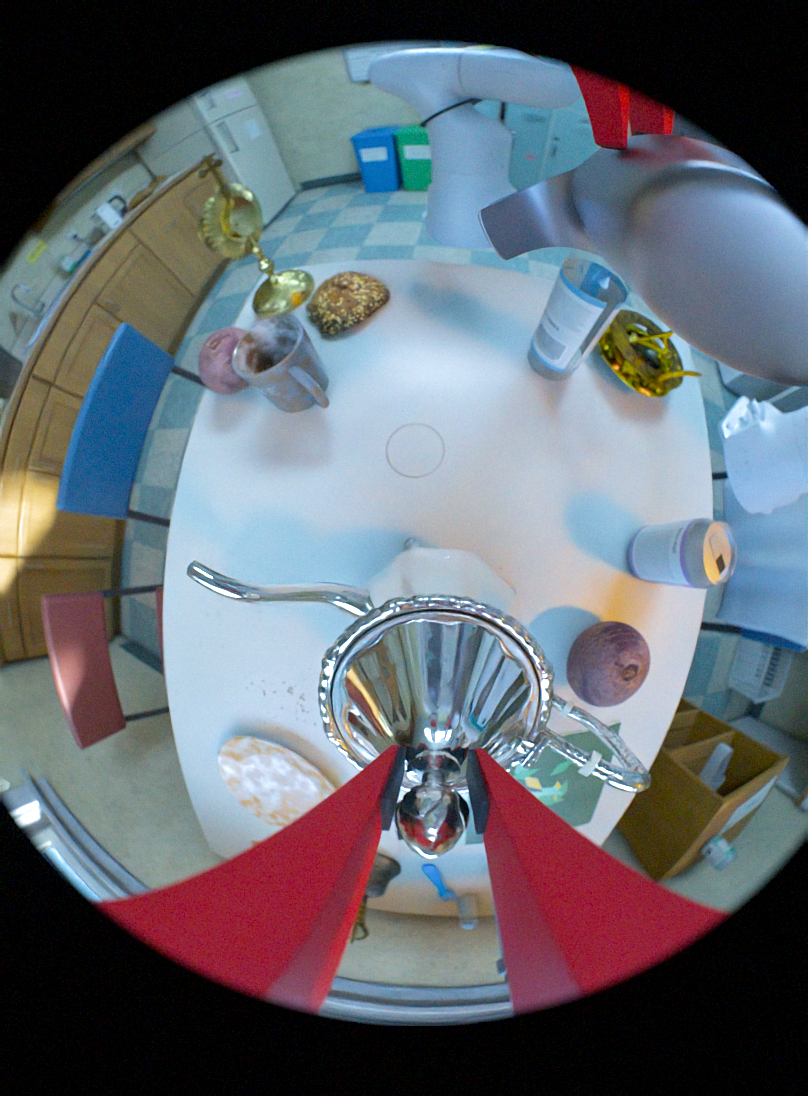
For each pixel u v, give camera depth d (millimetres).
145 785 392
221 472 334
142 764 459
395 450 321
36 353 310
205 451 338
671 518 296
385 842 288
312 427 329
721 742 460
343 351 334
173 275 863
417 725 82
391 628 116
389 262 343
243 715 312
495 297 328
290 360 241
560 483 308
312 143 780
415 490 317
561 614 299
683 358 307
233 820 301
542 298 325
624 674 211
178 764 549
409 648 106
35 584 534
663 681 283
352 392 329
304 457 327
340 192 1268
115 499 412
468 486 314
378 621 117
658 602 291
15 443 357
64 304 328
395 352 330
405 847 285
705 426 299
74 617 350
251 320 351
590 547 302
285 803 293
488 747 84
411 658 103
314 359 276
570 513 306
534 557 305
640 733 279
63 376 515
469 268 335
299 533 322
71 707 272
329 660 115
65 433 631
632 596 295
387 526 316
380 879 240
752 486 252
